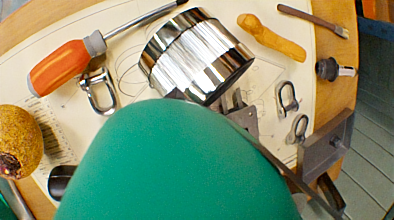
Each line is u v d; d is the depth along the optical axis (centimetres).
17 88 16.0
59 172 18.3
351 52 27.2
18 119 13.5
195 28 13.1
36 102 17.3
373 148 46.4
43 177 20.4
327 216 36.1
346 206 35.6
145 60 14.0
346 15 24.3
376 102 64.3
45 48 15.9
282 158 30.1
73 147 20.3
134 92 20.3
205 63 12.6
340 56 26.6
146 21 18.1
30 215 20.9
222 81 12.3
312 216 38.1
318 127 30.4
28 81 13.6
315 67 25.3
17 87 16.0
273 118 26.4
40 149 16.0
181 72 13.0
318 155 33.5
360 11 66.1
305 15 21.5
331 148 34.4
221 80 12.3
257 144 5.3
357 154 48.0
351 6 24.0
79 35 16.7
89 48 15.4
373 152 45.1
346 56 27.1
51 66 14.0
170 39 12.8
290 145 29.6
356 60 28.3
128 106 5.1
